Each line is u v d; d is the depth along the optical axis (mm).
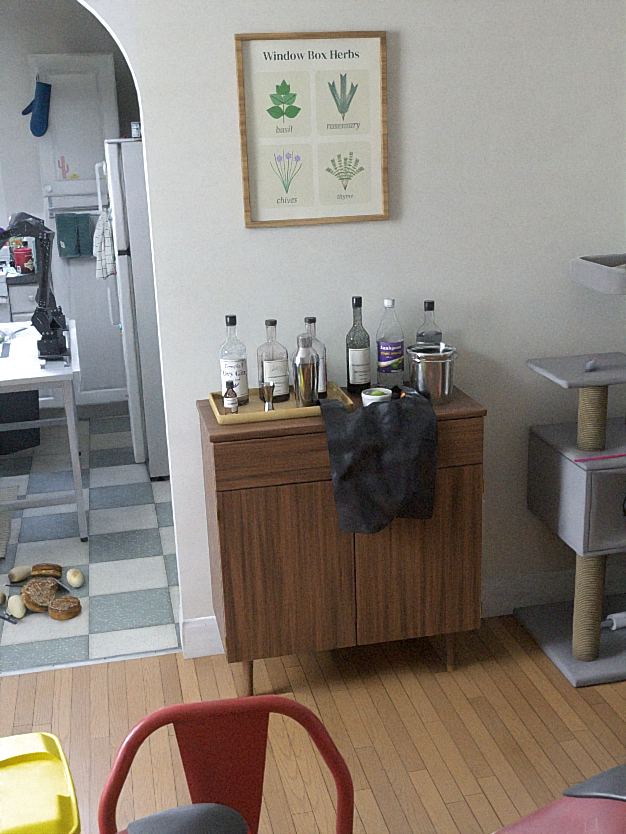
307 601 2995
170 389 3126
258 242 3054
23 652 3470
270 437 2830
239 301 3093
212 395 3108
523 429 3420
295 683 3221
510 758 2811
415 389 3002
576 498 3056
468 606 3117
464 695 3121
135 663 3374
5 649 3495
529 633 3447
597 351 3395
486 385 3345
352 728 2974
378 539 2986
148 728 1507
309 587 2984
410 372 3010
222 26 2860
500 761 2800
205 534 3287
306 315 3150
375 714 3039
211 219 3005
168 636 3542
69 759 2880
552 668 3253
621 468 2999
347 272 3138
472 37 3014
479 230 3189
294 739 2932
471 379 3328
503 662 3298
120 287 4743
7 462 5431
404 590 3053
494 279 3246
